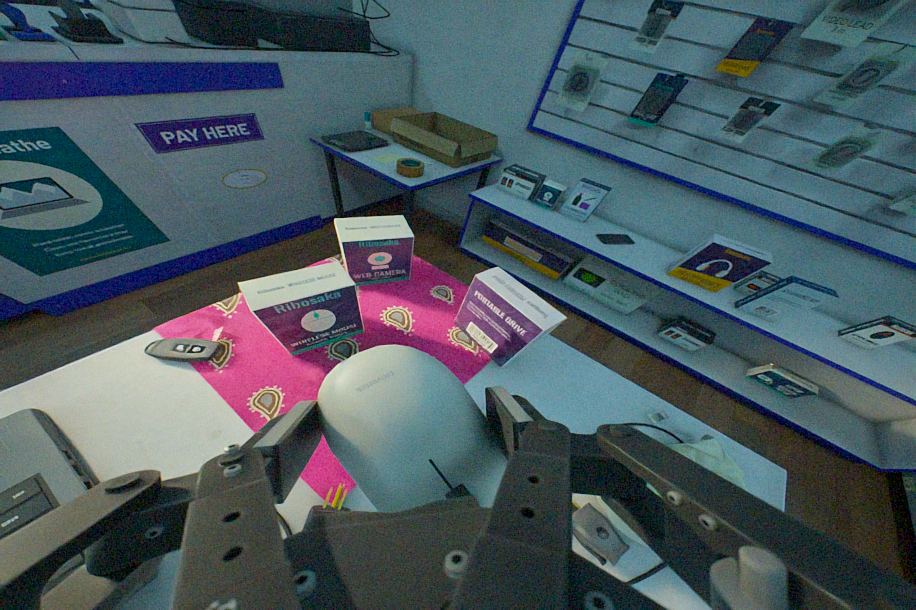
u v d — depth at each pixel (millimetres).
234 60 922
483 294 337
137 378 325
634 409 392
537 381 399
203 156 1050
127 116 853
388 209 1921
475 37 1133
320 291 285
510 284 327
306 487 282
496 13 1045
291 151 1252
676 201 1115
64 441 278
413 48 1300
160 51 807
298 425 98
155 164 975
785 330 981
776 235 1013
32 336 1034
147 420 299
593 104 1054
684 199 1096
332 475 290
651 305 1473
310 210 1545
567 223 1248
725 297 1057
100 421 293
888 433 1168
